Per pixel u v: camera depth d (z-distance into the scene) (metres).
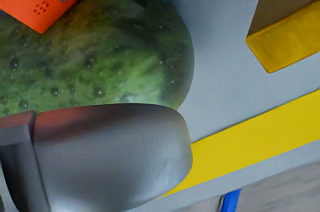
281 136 0.213
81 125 0.099
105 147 0.098
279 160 0.221
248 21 0.189
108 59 0.157
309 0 0.121
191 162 0.109
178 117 0.107
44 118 0.103
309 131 0.207
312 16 0.120
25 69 0.172
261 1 0.147
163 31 0.164
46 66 0.167
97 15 0.160
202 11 0.192
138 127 0.101
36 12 0.158
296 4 0.125
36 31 0.167
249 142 0.220
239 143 0.222
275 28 0.125
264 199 1.124
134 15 0.161
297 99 0.200
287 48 0.127
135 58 0.158
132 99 0.162
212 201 1.219
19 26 0.178
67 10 0.168
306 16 0.120
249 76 0.202
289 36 0.125
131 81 0.159
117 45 0.157
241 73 0.203
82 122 0.100
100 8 0.161
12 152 0.108
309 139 0.209
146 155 0.101
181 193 0.251
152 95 0.164
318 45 0.124
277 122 0.209
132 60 0.158
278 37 0.126
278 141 0.215
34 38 0.171
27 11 0.155
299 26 0.123
